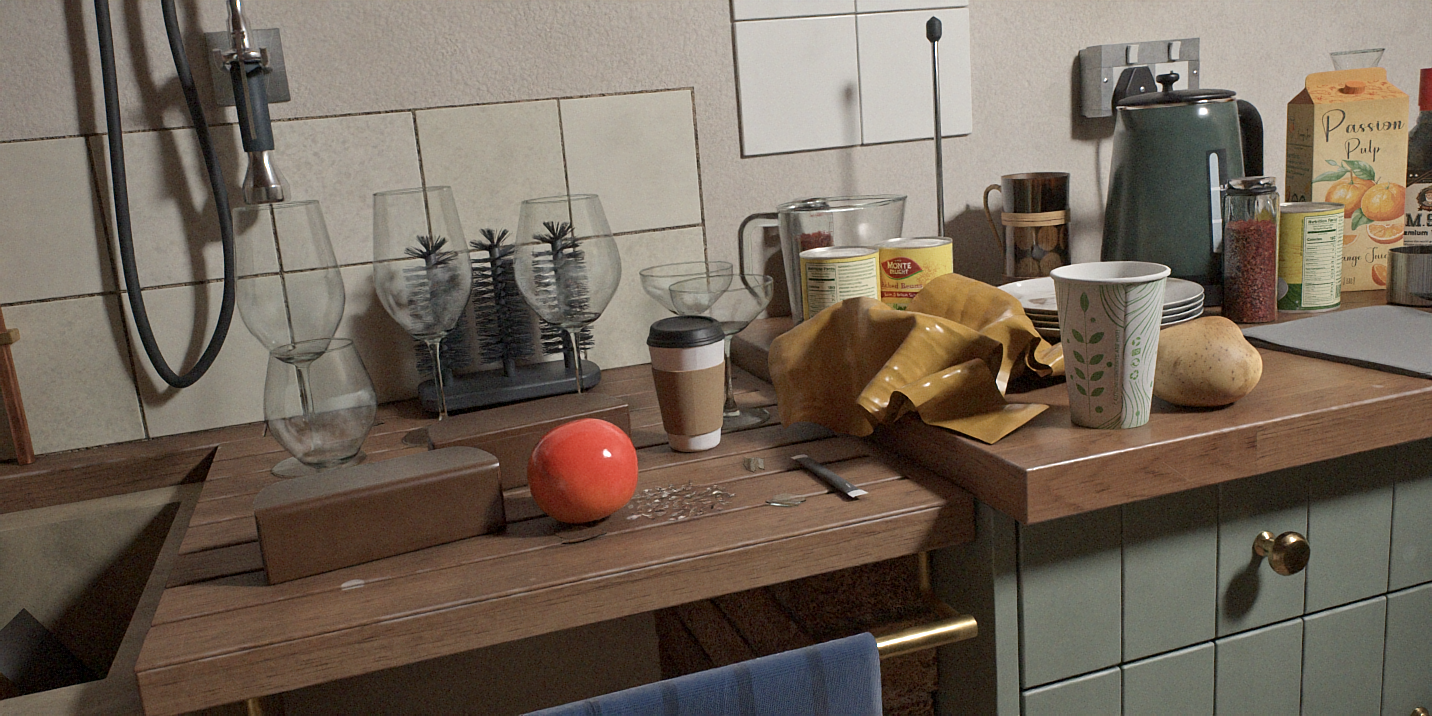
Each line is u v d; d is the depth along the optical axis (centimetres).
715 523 76.2
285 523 71.5
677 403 91.0
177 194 108.8
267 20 108.9
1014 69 135.4
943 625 73.2
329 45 111.1
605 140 121.0
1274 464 77.9
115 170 104.4
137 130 106.9
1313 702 89.1
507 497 85.3
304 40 110.3
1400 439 81.2
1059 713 81.1
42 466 105.9
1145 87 133.8
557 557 72.6
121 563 102.7
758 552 72.9
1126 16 139.0
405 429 108.1
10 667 94.0
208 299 111.5
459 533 76.8
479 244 112.4
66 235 106.4
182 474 108.4
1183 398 79.9
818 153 129.5
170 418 112.4
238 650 63.6
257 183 105.1
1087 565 79.4
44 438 109.2
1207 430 75.9
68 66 104.4
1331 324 100.2
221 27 107.8
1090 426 78.6
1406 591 90.2
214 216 110.2
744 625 98.9
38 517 101.8
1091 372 77.2
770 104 125.8
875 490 79.9
